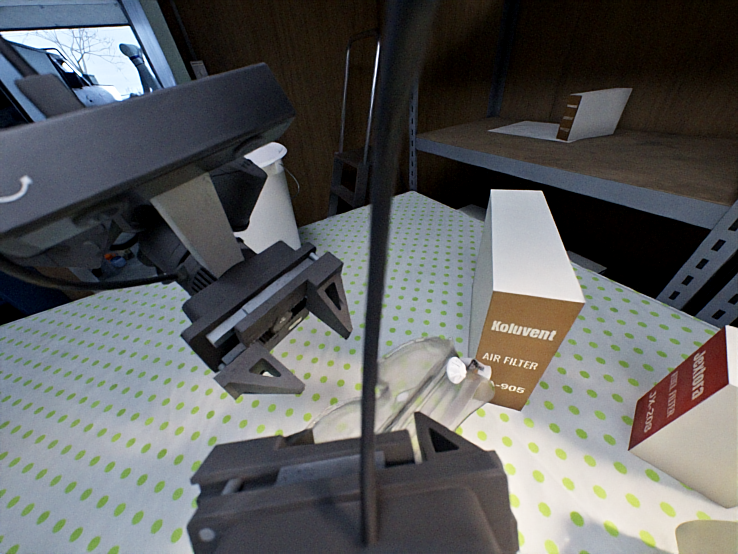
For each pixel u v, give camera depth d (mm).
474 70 1152
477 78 1154
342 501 84
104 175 89
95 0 6422
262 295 174
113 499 304
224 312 158
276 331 203
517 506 267
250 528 81
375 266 60
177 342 485
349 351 434
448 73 1273
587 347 398
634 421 312
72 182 84
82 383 434
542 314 231
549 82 926
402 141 1792
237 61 1357
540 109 983
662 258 838
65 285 118
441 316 474
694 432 235
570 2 802
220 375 161
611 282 500
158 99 99
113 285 139
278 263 188
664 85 702
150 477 318
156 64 1000
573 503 265
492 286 239
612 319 434
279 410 368
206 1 1203
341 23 1484
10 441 370
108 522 288
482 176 1317
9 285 1218
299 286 184
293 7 1354
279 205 475
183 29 1199
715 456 233
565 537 247
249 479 104
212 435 350
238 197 185
